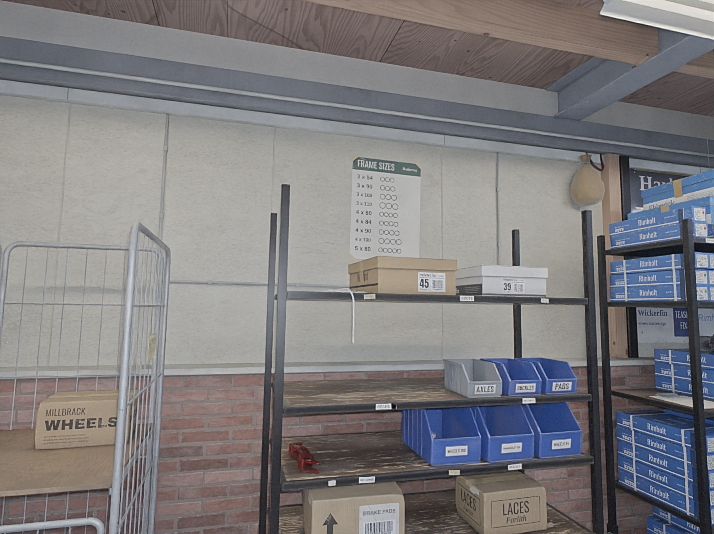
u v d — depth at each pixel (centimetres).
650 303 233.5
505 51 258.4
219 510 210.8
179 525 205.9
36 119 220.0
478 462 176.9
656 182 316.9
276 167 248.7
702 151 321.6
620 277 253.4
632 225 247.9
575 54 260.3
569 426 195.3
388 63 273.1
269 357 207.5
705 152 322.3
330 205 254.7
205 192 237.5
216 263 235.5
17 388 194.9
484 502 180.0
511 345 276.1
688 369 243.2
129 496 201.8
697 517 206.3
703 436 202.5
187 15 230.8
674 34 222.3
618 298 254.1
